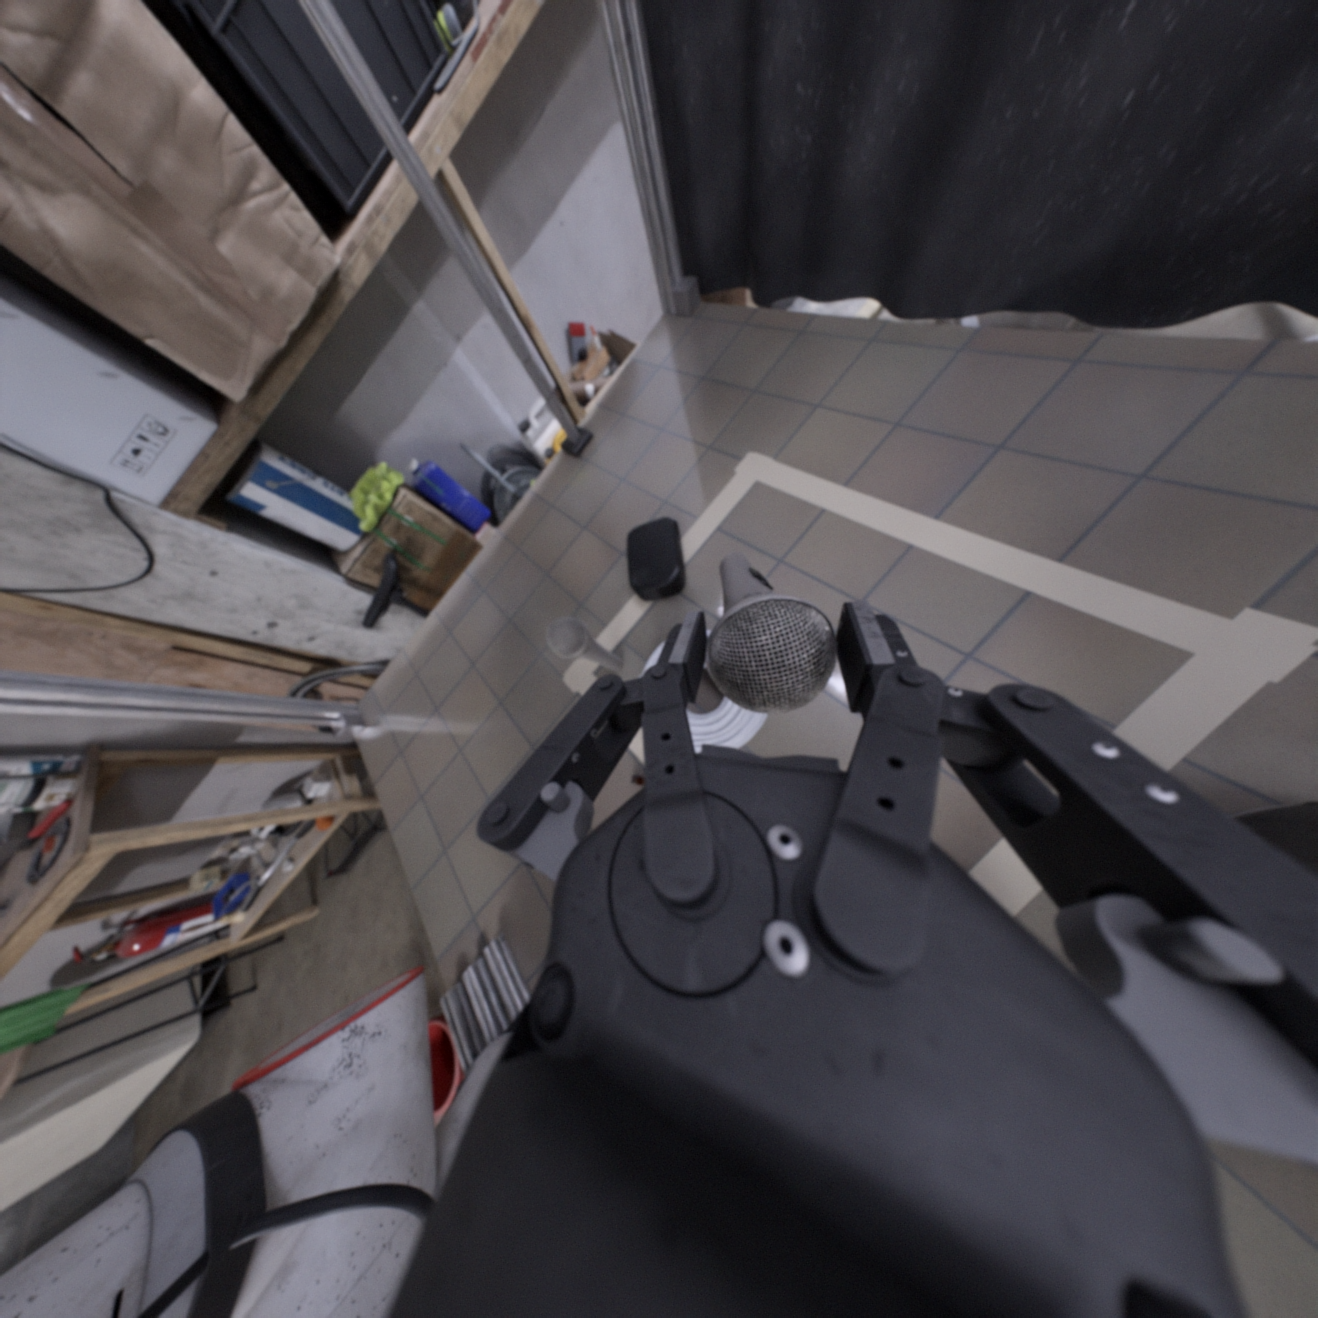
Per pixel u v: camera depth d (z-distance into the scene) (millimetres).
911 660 83
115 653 954
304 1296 199
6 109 446
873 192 401
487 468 1101
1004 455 360
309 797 1537
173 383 702
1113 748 52
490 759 527
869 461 415
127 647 960
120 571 711
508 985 396
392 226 683
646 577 449
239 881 1535
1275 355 303
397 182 660
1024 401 366
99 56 453
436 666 641
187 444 674
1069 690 292
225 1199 187
